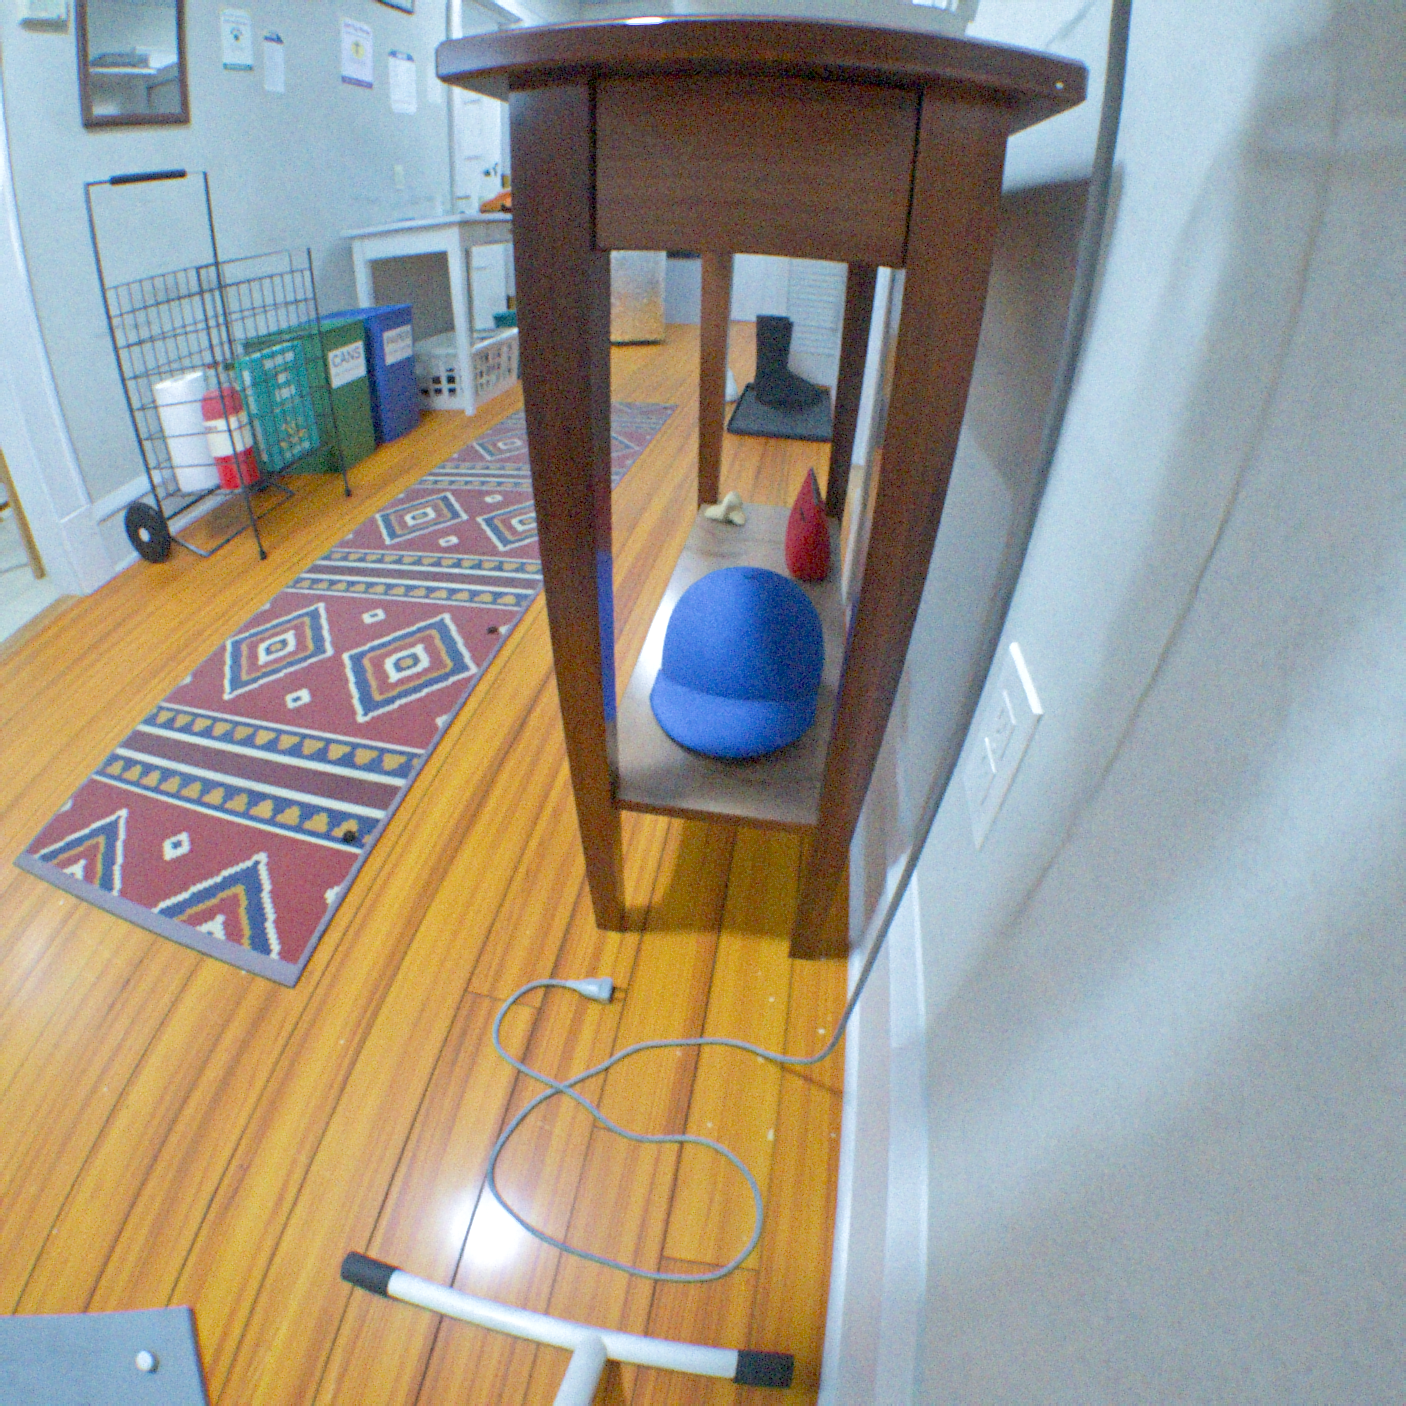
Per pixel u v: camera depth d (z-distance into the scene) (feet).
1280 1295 0.296
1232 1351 0.310
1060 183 1.018
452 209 8.794
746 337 13.138
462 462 6.362
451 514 5.318
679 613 2.325
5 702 3.268
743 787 2.039
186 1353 1.059
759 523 3.555
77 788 2.735
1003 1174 0.876
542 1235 1.563
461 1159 1.733
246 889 2.413
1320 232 0.387
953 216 0.926
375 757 3.069
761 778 2.071
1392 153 0.269
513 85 0.871
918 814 1.964
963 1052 1.204
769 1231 1.614
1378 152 0.284
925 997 1.551
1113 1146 0.618
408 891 2.512
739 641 2.177
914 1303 1.002
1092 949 0.800
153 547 4.659
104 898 2.262
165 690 3.436
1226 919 0.534
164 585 4.474
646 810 1.994
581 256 1.065
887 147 0.892
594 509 1.391
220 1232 1.402
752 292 14.830
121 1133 1.557
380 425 6.917
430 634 3.906
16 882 2.249
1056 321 1.103
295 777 2.932
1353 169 0.320
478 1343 1.304
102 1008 1.897
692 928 2.459
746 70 0.821
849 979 2.276
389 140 6.773
